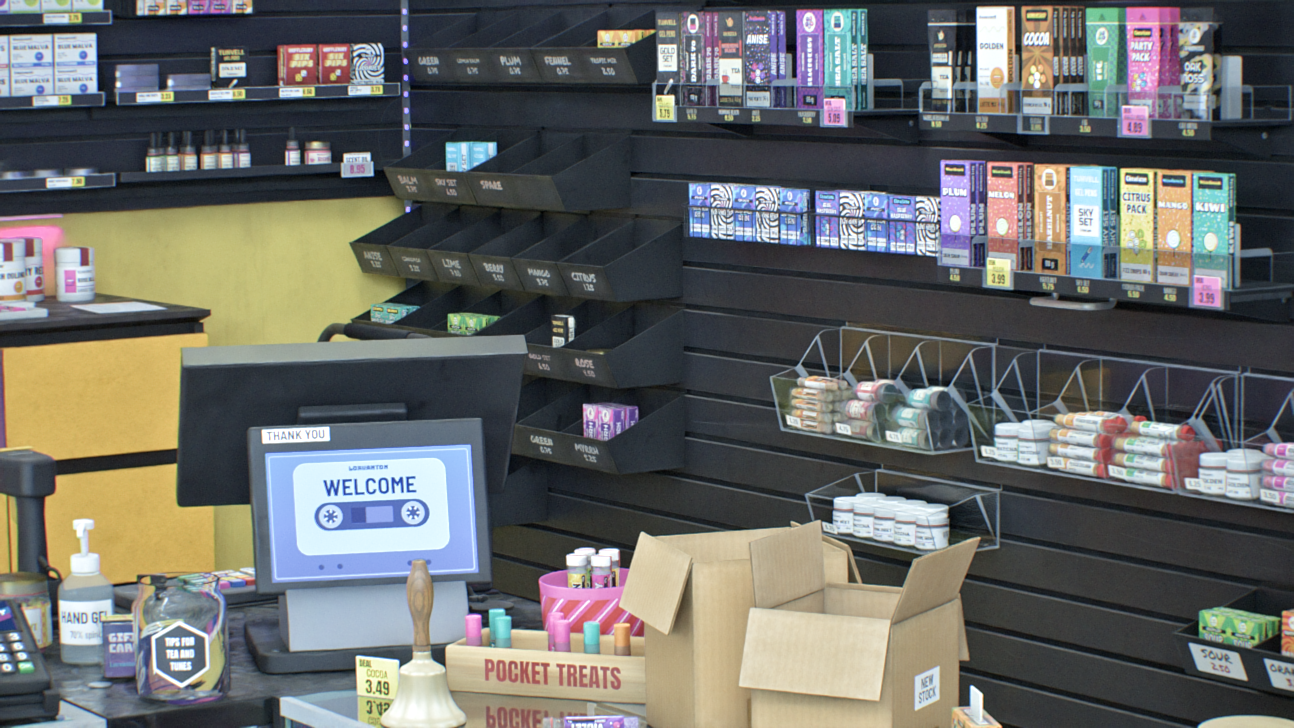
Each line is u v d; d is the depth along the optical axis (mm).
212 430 3292
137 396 5291
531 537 5842
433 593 2902
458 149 5698
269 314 5981
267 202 5937
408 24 6071
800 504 5146
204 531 5390
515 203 5531
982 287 4531
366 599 3166
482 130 5868
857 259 4971
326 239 6041
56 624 3380
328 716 2945
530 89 5754
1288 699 4254
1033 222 4447
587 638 3018
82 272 5554
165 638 2984
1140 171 4186
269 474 3165
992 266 4443
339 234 6057
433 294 6063
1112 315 4492
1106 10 4256
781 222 4907
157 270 5831
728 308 5296
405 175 5802
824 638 2582
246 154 5805
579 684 3006
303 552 3162
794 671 2589
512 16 5728
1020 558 4700
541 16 5670
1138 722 4509
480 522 3208
